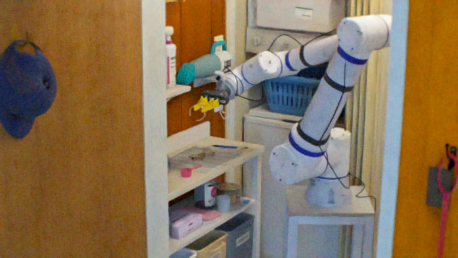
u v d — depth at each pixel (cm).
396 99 206.7
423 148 206.9
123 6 239.0
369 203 314.5
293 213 305.9
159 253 284.0
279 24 374.2
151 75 263.9
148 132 265.5
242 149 349.9
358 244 338.3
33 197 217.2
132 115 251.4
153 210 276.7
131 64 246.9
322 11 360.2
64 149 225.7
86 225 239.3
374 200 356.1
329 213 305.3
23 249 216.5
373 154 347.1
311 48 300.7
